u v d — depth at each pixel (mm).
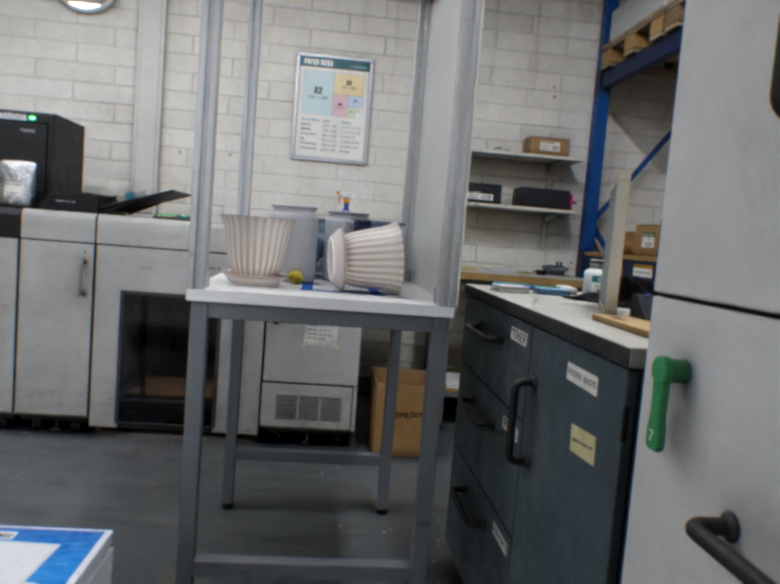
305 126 4014
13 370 2934
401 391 3015
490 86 4089
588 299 1674
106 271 2928
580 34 4106
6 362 2926
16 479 2456
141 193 3152
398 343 2348
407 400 3021
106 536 1232
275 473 2720
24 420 3141
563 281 3511
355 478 2735
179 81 3938
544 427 1239
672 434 793
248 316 1502
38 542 1190
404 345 4185
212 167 1468
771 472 617
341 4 3975
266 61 3969
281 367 3027
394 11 4004
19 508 2222
